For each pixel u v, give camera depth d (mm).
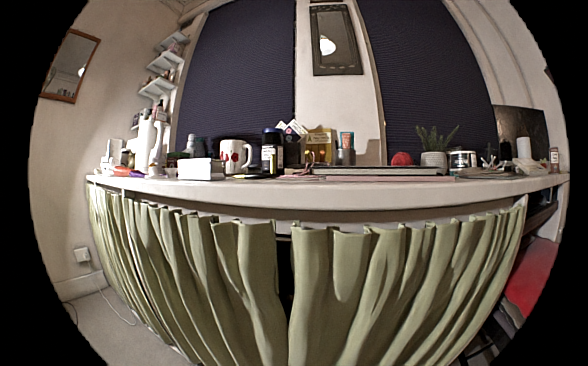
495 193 140
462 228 151
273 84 913
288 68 896
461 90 661
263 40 933
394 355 157
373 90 763
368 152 772
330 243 195
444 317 148
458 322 135
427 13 669
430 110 726
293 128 740
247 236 204
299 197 204
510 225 117
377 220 226
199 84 1035
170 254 249
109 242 376
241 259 203
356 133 783
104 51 432
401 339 160
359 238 177
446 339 138
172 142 1085
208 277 225
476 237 141
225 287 254
